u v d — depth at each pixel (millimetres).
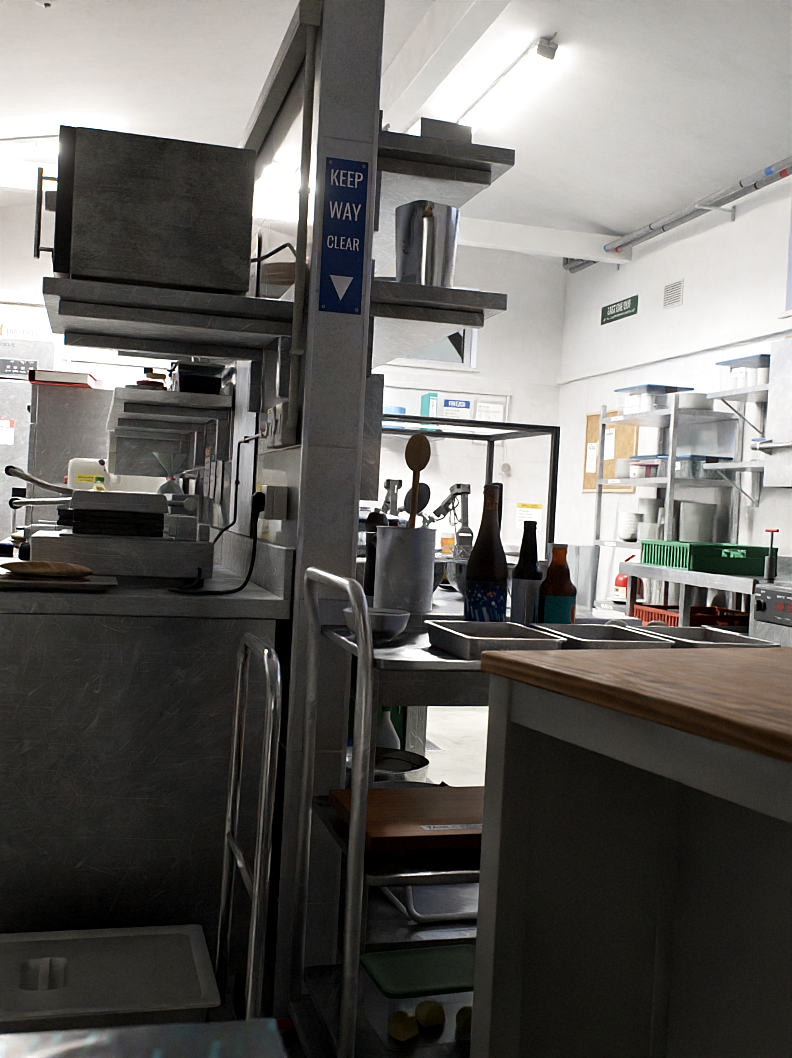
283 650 2286
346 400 2201
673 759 1195
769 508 5927
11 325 7205
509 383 8566
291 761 2192
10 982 1748
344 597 2211
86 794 2119
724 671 1445
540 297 8618
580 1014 1566
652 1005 1622
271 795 1686
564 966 1551
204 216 2220
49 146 6207
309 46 2188
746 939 1497
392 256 3201
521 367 8593
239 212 2239
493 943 1493
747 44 4863
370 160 2201
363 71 2192
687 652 1636
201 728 2173
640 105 5676
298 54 2329
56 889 2109
